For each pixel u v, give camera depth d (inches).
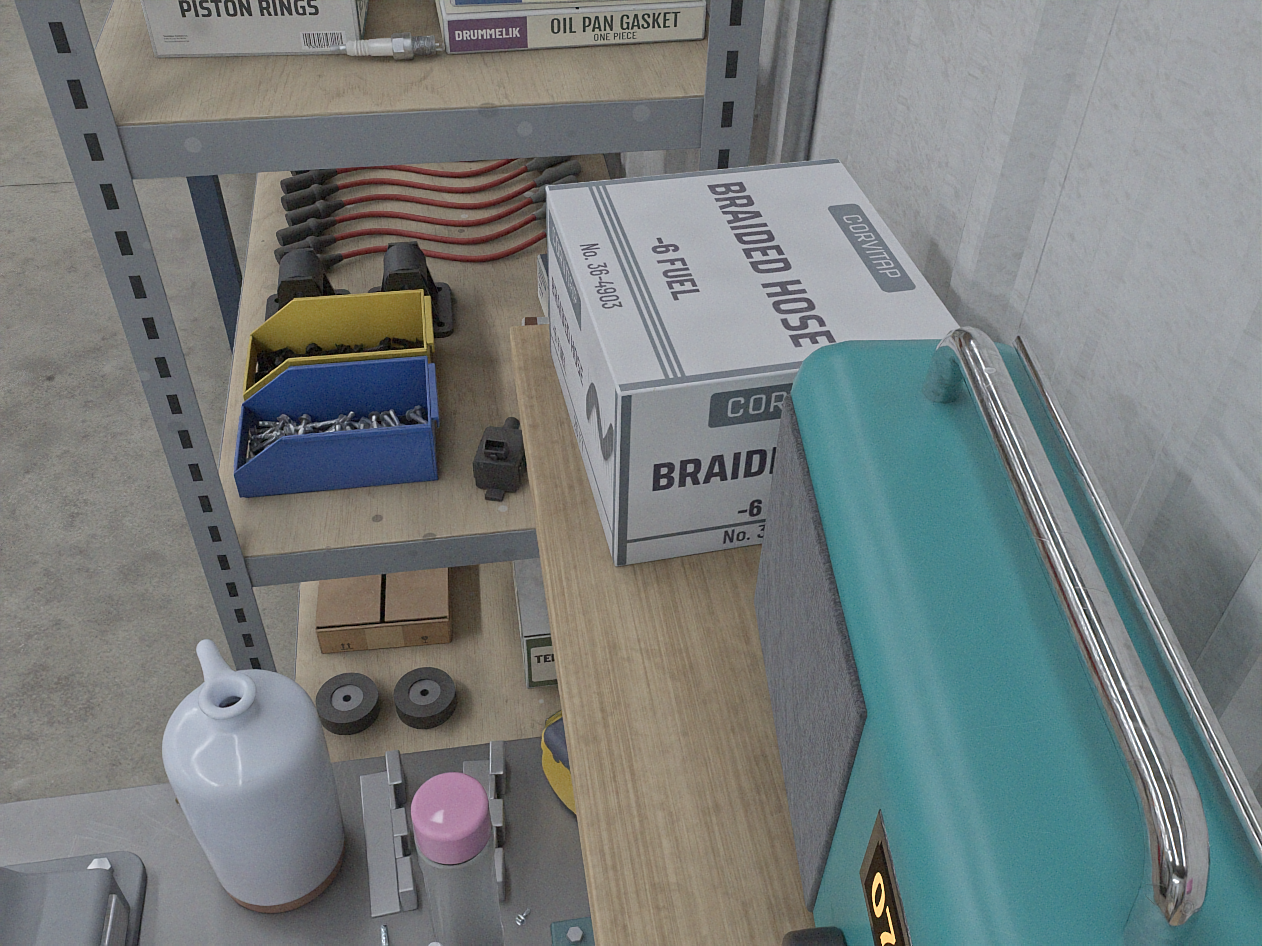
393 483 45.83
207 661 31.16
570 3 35.03
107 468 100.46
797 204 22.14
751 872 16.57
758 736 18.21
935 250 24.35
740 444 19.31
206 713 30.26
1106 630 10.29
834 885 13.68
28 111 146.03
